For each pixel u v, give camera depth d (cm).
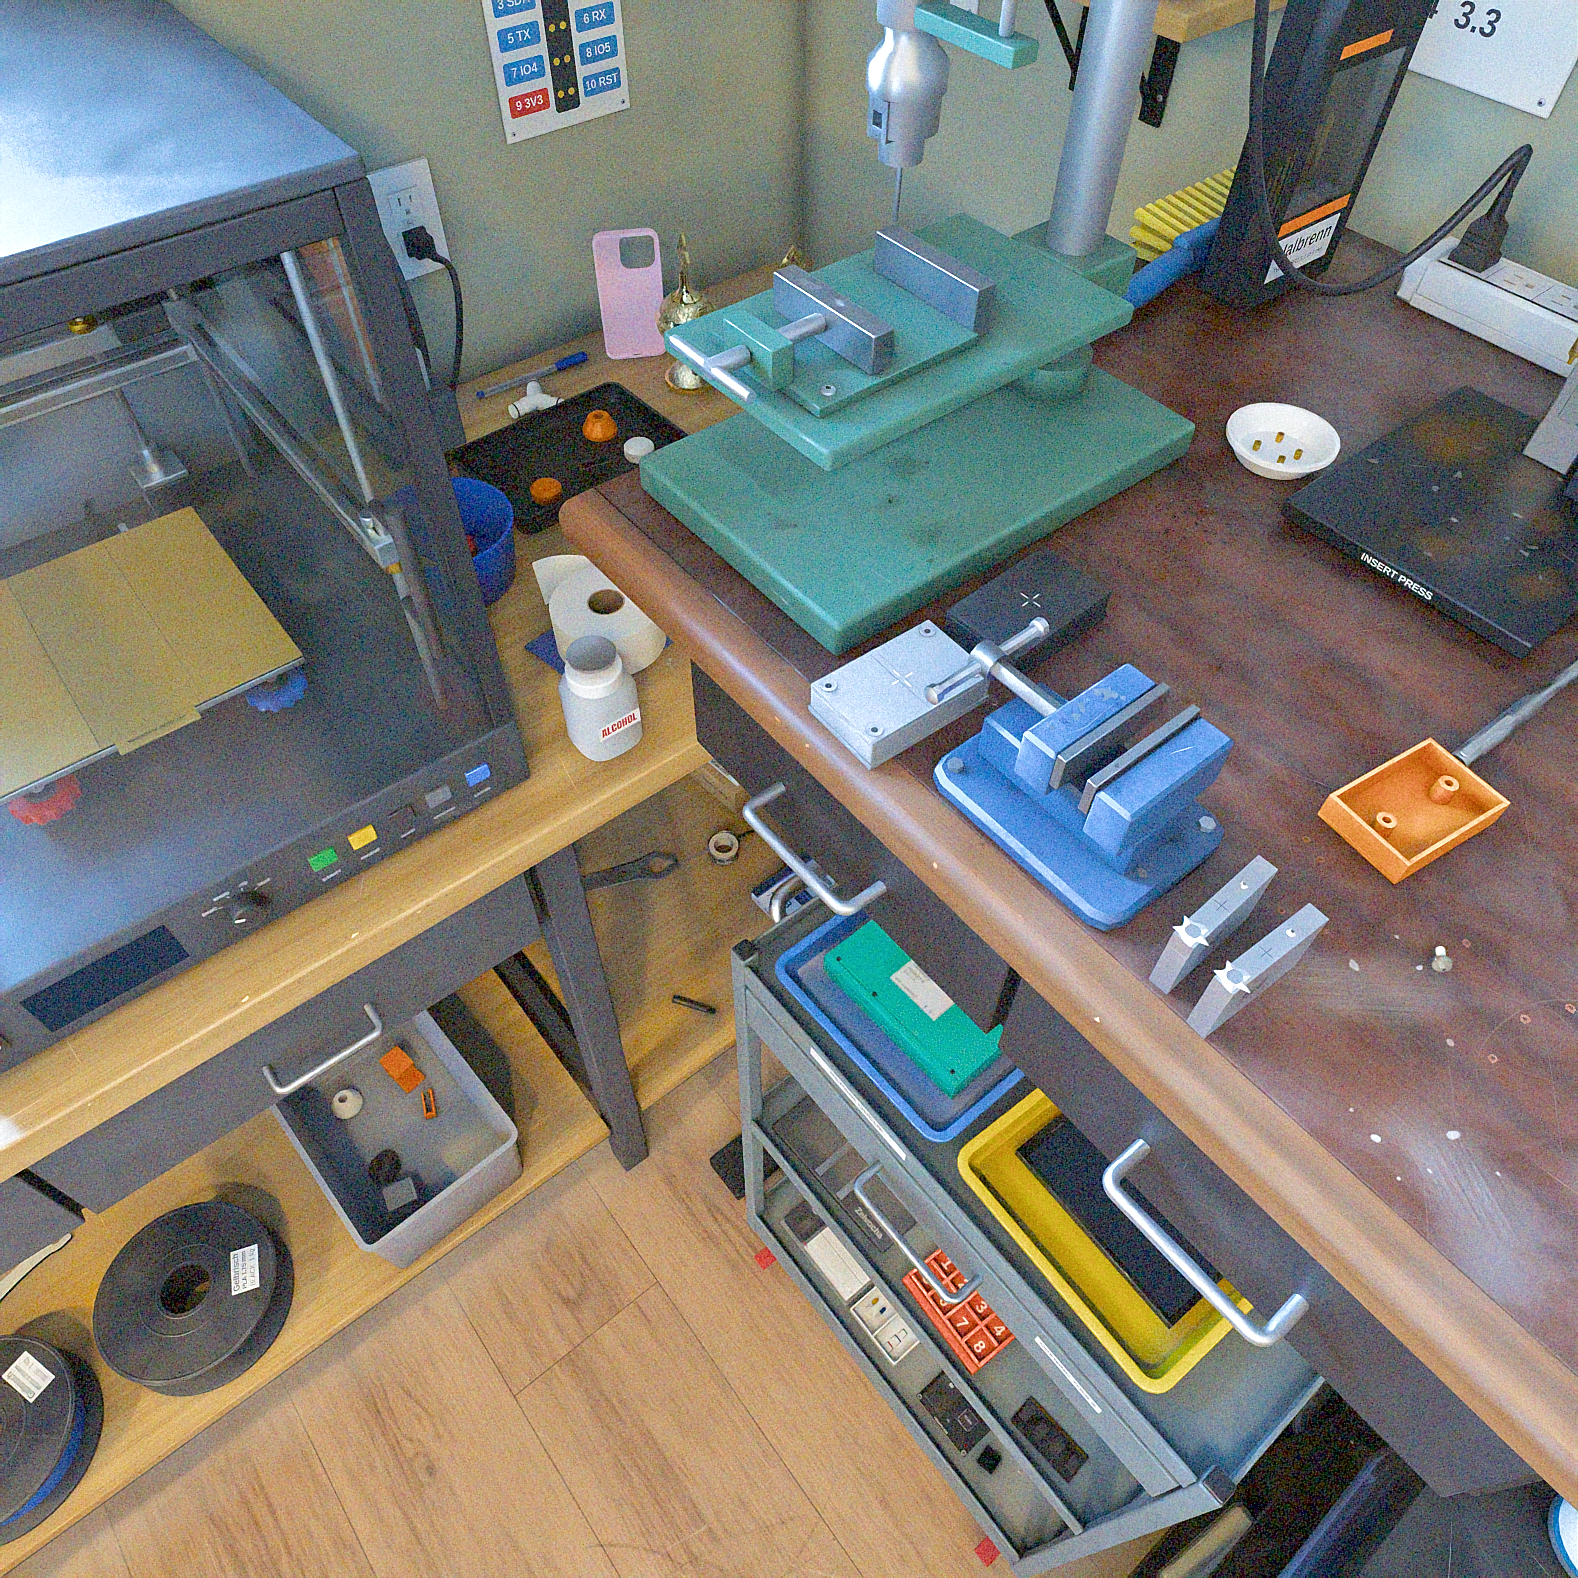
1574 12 79.0
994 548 64.9
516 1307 152.6
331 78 108.3
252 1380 130.8
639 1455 142.1
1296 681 61.1
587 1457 141.9
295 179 56.3
